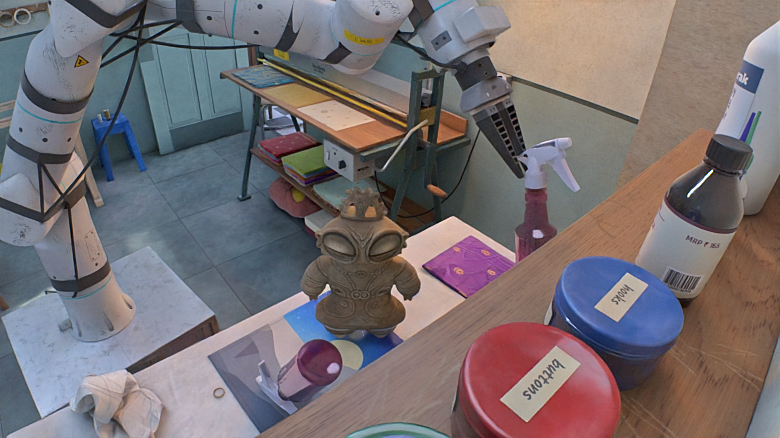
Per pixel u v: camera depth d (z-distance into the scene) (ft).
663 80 2.395
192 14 1.886
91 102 9.427
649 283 0.877
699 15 2.098
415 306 3.173
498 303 1.028
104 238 7.899
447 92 6.428
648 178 1.623
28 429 2.156
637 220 1.363
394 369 0.863
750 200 1.385
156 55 9.557
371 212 2.458
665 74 2.372
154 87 9.843
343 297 2.606
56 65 1.760
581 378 0.678
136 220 8.430
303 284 2.626
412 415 0.779
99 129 9.046
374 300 2.614
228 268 7.398
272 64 7.511
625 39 4.209
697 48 2.175
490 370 0.689
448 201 7.274
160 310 3.229
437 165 7.170
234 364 2.662
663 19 3.835
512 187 6.129
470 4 1.863
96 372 2.720
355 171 5.401
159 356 2.981
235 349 2.759
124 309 3.087
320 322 2.757
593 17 4.380
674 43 2.264
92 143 9.874
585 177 5.181
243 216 8.707
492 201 6.518
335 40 2.102
